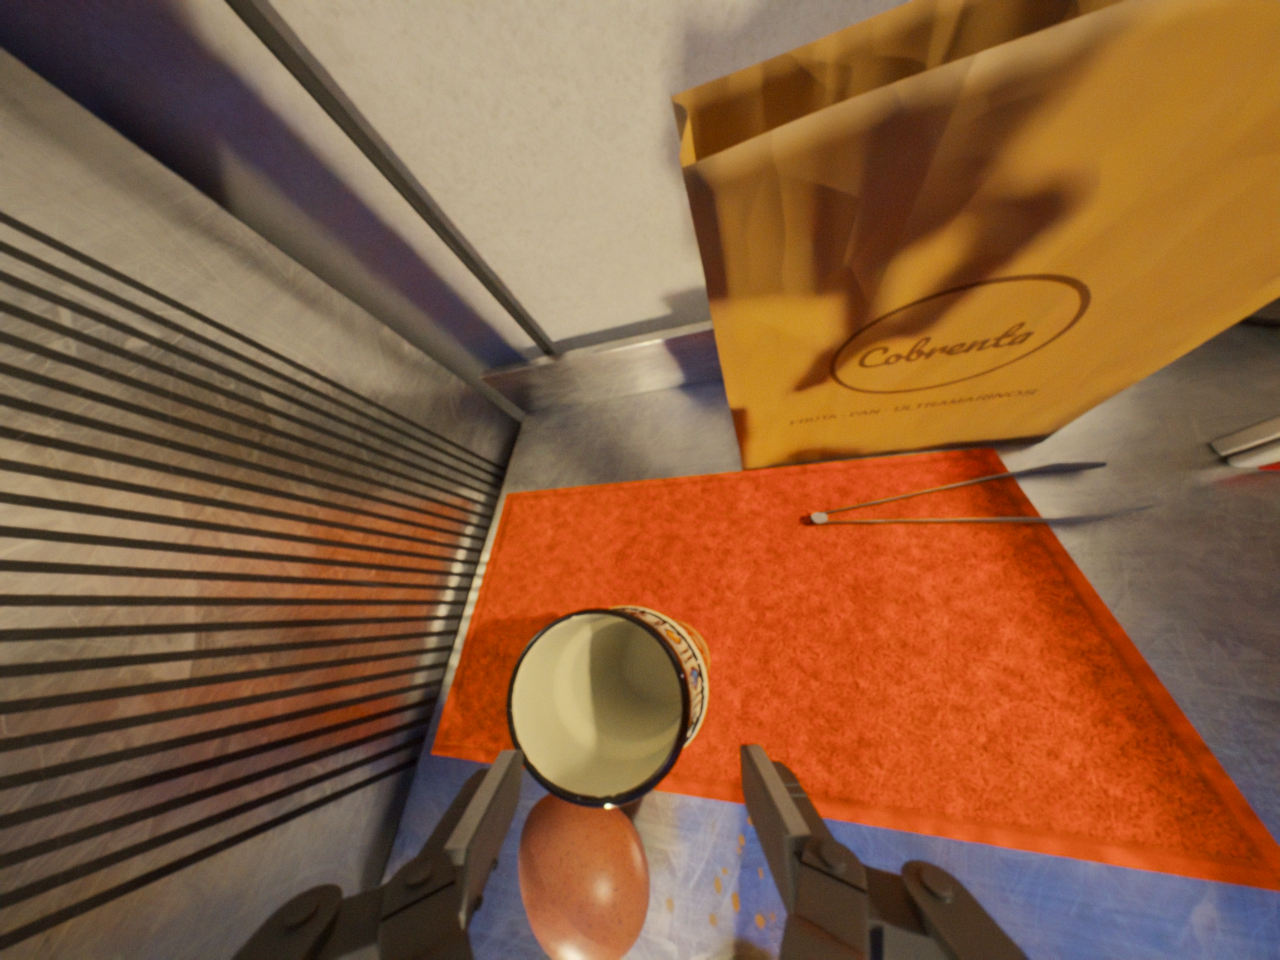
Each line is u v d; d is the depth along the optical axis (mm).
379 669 252
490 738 247
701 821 195
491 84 199
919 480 262
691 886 183
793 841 82
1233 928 136
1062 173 103
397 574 276
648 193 251
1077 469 235
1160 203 110
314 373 246
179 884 158
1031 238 121
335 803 215
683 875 186
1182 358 261
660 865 190
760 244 121
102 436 160
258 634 197
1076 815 158
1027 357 179
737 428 241
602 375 385
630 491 334
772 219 114
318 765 211
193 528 180
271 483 213
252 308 219
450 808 94
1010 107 90
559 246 289
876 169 103
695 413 373
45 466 145
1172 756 160
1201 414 237
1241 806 148
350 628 239
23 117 155
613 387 406
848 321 159
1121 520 217
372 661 248
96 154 172
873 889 73
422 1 172
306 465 232
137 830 151
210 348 198
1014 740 176
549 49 186
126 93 204
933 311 152
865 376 195
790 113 157
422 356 336
